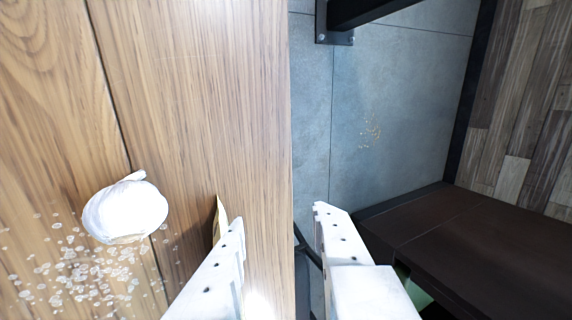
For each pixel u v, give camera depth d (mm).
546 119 1308
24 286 152
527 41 1330
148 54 149
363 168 1403
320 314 1619
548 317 774
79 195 152
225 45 170
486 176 1627
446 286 911
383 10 774
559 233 1193
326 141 1200
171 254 195
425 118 1568
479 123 1615
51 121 136
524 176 1436
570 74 1201
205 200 196
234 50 174
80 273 166
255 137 202
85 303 173
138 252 181
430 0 1278
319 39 996
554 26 1227
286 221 247
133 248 178
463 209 1458
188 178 184
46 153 139
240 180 207
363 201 1494
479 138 1628
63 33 128
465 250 1100
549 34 1247
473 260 1036
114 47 140
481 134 1613
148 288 193
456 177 1816
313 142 1161
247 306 254
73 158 146
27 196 140
